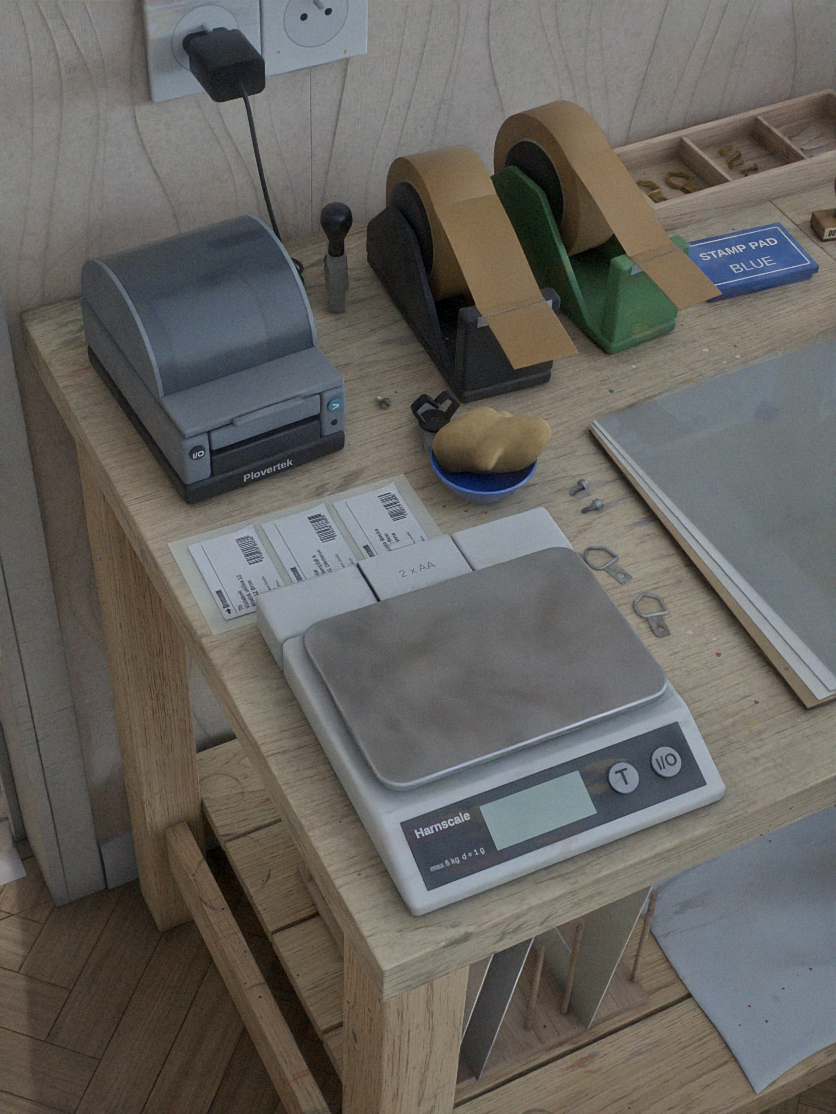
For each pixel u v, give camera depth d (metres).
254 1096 1.662
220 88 1.148
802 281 1.333
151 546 1.113
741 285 1.307
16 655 1.511
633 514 1.149
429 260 1.224
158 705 1.527
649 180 1.404
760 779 1.001
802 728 1.029
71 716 1.601
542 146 1.253
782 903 1.595
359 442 1.189
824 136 1.467
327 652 0.994
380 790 0.945
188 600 1.082
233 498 1.147
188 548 1.113
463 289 1.240
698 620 1.086
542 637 1.007
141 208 1.268
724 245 1.339
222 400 1.109
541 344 1.151
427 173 1.204
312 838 0.963
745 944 1.563
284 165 1.302
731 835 0.995
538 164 1.258
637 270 1.209
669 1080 1.473
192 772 1.618
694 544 1.120
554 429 1.205
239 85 1.149
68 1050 1.688
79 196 1.236
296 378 1.126
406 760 0.942
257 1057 1.690
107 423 1.193
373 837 0.946
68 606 1.517
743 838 1.005
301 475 1.164
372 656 0.993
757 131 1.453
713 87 1.457
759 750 1.016
